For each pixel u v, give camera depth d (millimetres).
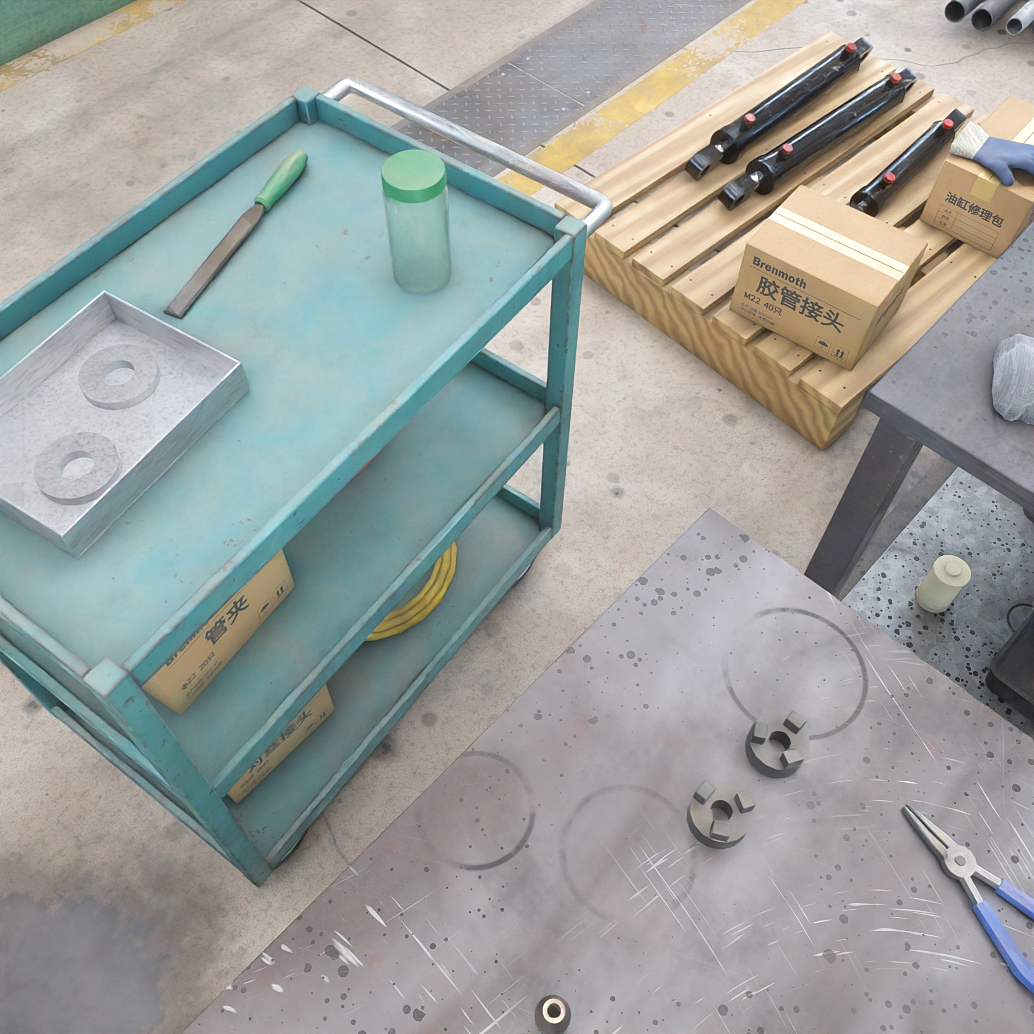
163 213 1272
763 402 2153
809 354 2058
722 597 944
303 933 781
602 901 796
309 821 1500
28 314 1181
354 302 1206
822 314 1976
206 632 1219
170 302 1203
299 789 1542
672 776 851
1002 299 1226
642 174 2355
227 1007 753
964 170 2131
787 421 2130
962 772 855
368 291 1216
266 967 768
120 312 1164
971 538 1829
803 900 798
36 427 1096
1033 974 757
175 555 1015
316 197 1306
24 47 2808
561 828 827
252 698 1277
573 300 1318
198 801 1157
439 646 1673
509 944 778
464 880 804
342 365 1153
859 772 854
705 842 815
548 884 803
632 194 2317
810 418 2070
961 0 2818
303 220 1283
